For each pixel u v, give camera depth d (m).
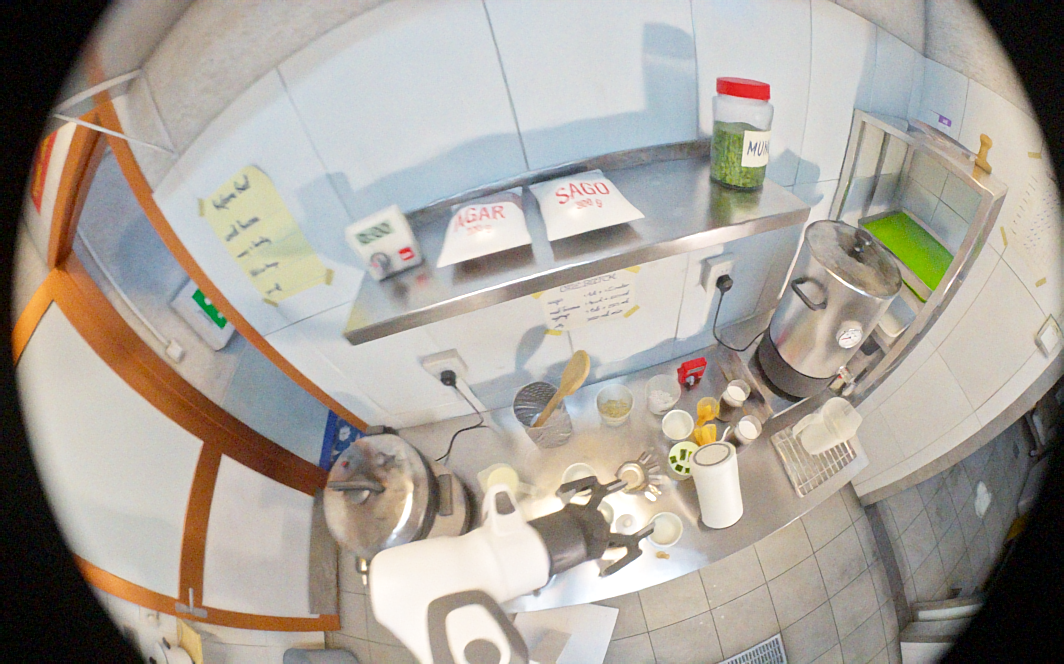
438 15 0.265
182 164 0.255
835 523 0.850
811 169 0.499
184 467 0.600
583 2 0.278
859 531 0.748
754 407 0.682
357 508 0.492
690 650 0.702
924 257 0.402
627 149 0.441
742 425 0.621
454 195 0.444
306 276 0.488
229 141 0.278
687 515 0.597
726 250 0.638
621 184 0.420
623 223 0.349
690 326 0.818
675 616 0.850
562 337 0.745
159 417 0.557
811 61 0.320
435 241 0.416
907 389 0.643
